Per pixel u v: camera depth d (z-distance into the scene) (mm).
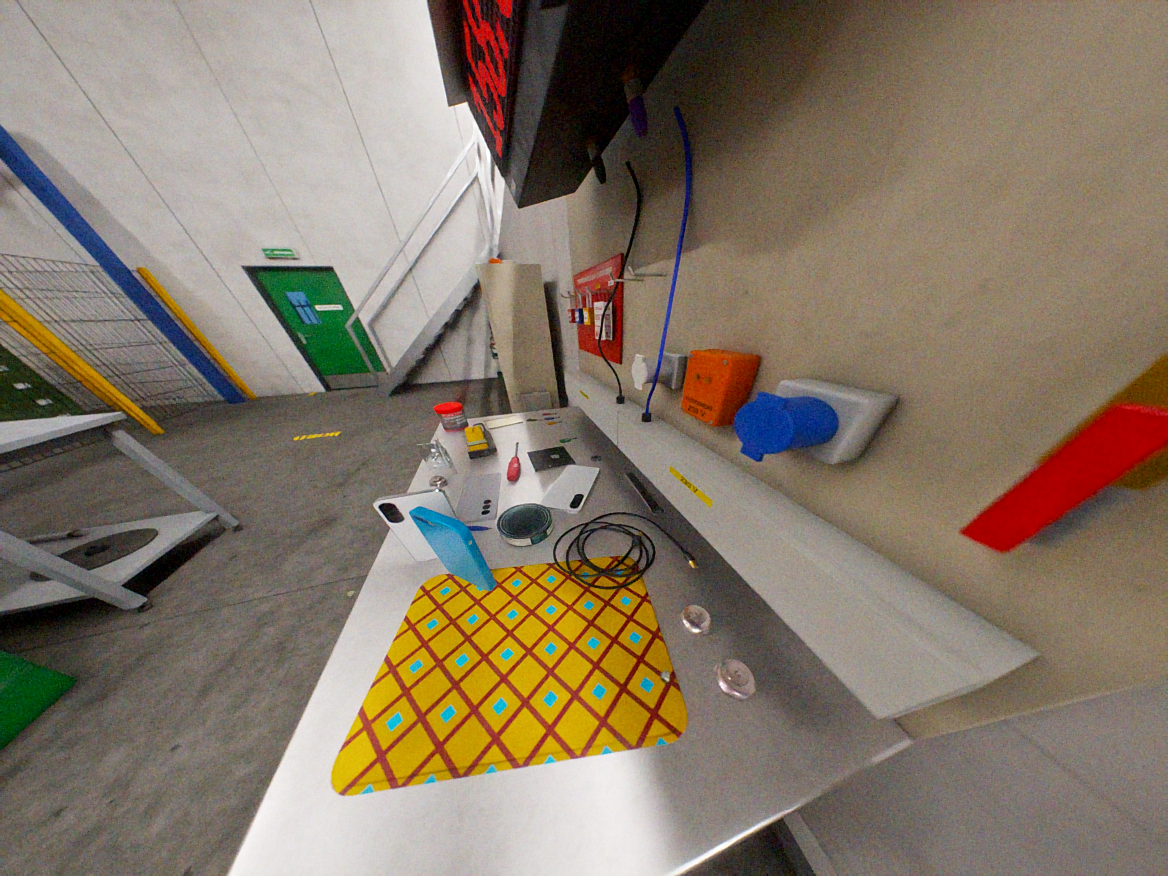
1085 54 111
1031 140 125
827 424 197
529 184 437
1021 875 244
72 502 1851
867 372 202
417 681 274
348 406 3690
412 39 2885
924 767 297
